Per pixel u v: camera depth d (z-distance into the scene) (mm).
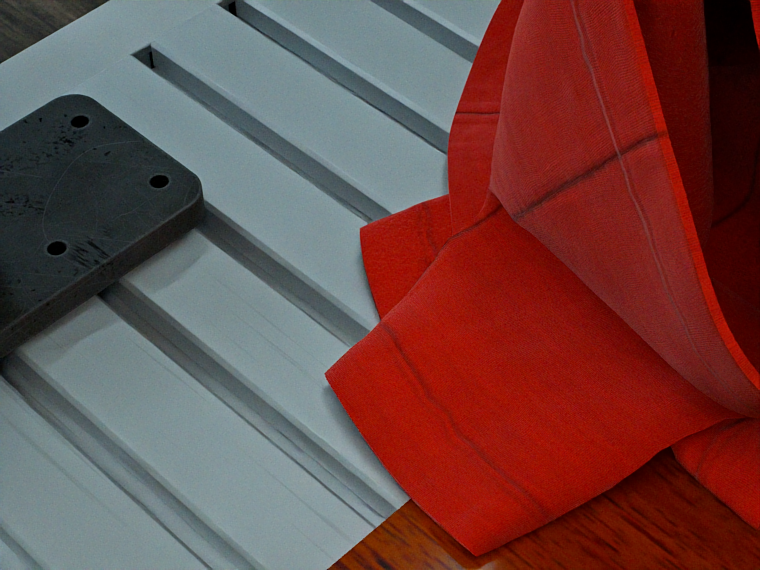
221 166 537
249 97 559
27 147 530
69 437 480
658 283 373
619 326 469
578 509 443
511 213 440
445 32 586
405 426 456
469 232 495
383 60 570
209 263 508
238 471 455
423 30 595
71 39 587
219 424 466
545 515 435
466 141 531
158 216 507
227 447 461
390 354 467
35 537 442
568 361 462
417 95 558
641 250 376
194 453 460
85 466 458
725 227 487
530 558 433
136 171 521
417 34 579
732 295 456
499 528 432
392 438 455
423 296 481
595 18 360
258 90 561
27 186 518
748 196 481
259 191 529
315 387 474
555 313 475
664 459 453
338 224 518
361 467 455
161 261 509
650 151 353
